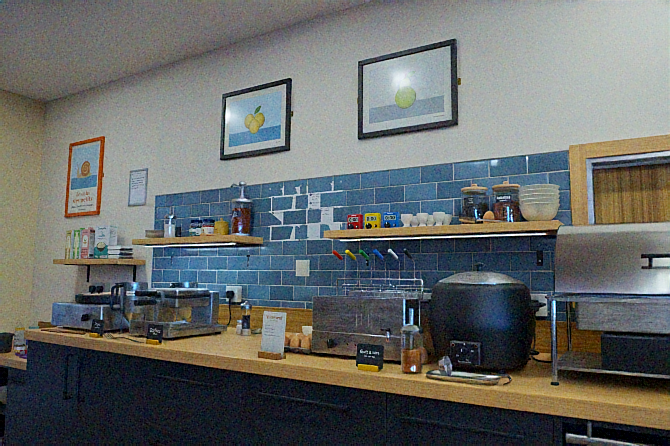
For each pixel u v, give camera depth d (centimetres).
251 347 195.8
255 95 278.0
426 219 203.3
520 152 201.9
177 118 311.7
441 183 217.5
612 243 129.8
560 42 197.8
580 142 190.6
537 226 175.0
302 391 158.6
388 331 160.1
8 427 274.0
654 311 123.1
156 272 307.2
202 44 294.5
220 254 280.8
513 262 198.7
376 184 234.0
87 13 259.3
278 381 163.8
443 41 221.7
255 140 274.7
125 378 203.4
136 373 200.2
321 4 249.7
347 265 237.8
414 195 223.5
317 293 245.1
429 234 197.2
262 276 263.8
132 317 232.6
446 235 197.3
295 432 158.5
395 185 229.0
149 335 203.3
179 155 307.4
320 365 158.2
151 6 252.5
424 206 220.6
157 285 305.6
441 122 218.6
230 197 281.1
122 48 300.1
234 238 247.8
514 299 147.1
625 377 141.8
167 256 303.5
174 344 201.0
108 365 209.9
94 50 302.8
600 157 186.5
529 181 198.5
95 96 360.8
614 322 127.4
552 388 127.5
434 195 218.6
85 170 356.1
